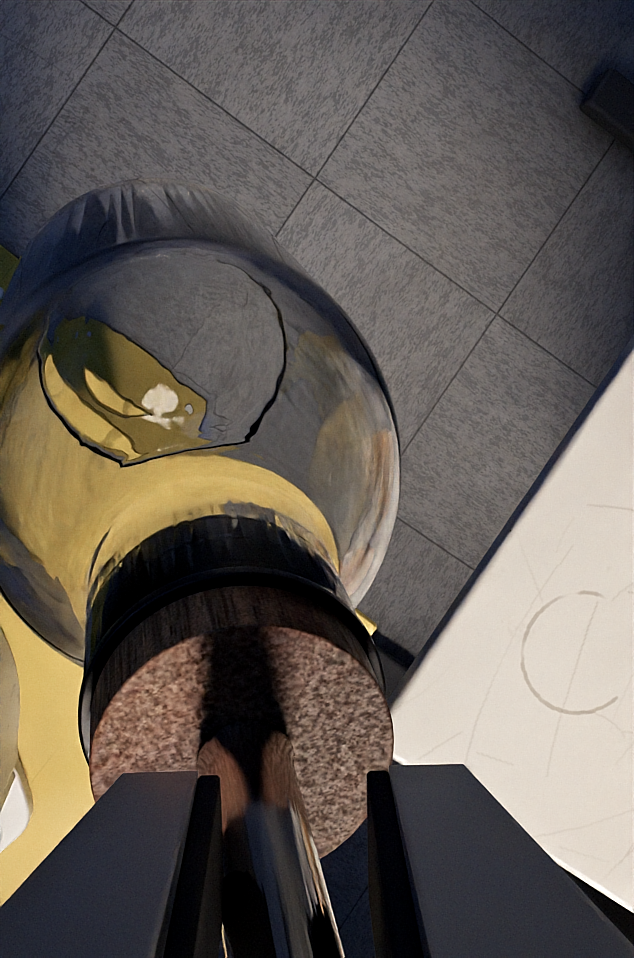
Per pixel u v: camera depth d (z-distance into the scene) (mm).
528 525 549
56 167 1378
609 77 1433
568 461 549
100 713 117
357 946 1536
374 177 1444
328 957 89
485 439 1501
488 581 548
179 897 79
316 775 123
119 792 94
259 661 116
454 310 1478
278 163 1422
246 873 98
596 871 572
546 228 1488
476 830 85
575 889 75
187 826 89
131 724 117
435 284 1470
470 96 1455
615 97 1437
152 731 117
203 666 115
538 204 1483
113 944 70
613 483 554
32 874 80
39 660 498
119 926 72
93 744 117
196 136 1402
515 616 552
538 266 1491
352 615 127
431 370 1480
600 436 551
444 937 70
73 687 501
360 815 126
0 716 471
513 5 1454
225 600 120
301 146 1425
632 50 1485
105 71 1378
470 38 1448
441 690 549
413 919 76
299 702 119
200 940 78
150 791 94
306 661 117
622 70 1486
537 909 73
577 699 562
